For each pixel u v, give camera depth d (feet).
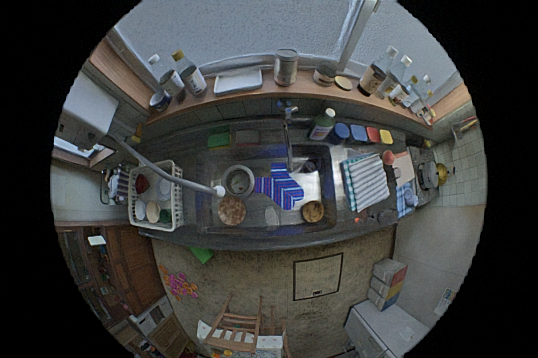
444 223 1.382
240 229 2.205
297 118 1.681
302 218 2.348
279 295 3.941
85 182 1.520
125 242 2.699
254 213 2.379
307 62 1.093
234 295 3.960
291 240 1.773
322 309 3.738
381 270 3.323
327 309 3.721
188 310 3.755
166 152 2.002
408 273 2.449
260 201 2.405
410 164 1.825
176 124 1.561
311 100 1.387
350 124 1.722
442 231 1.400
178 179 0.868
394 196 1.798
